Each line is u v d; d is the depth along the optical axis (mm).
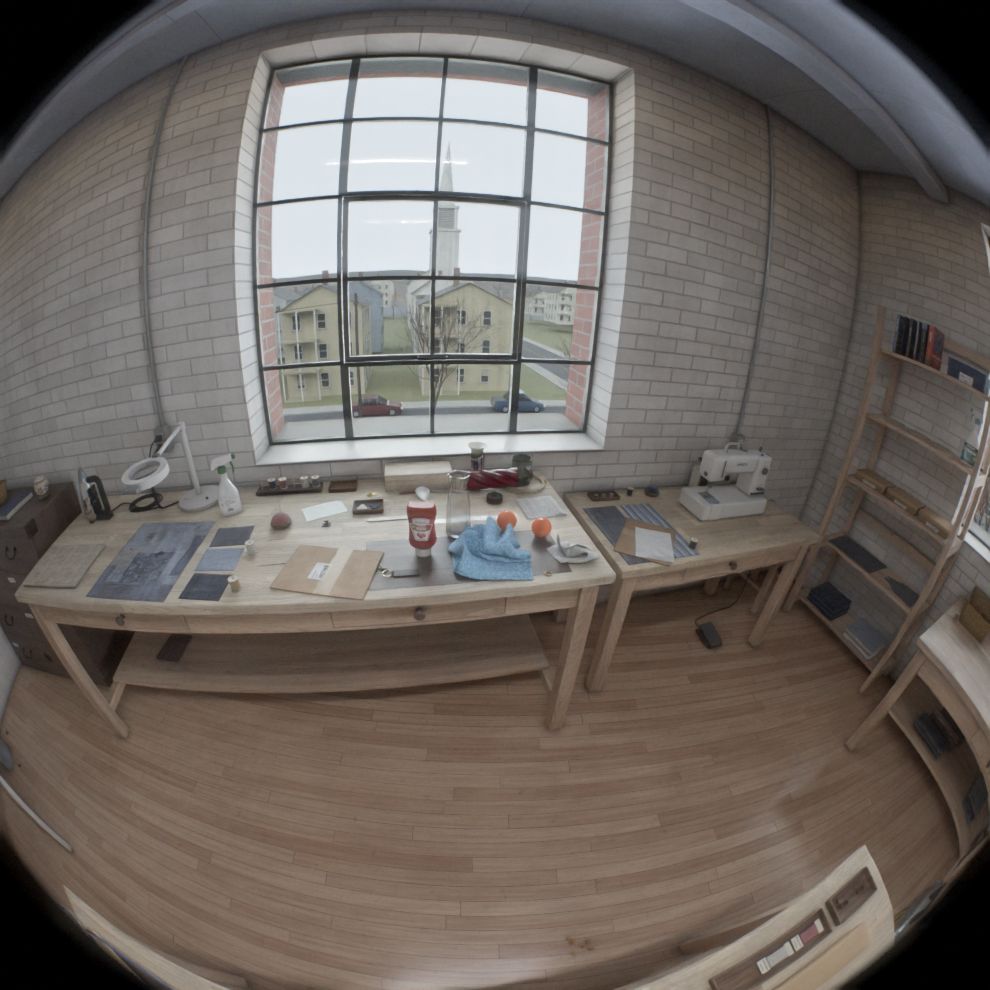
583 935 813
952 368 1072
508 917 889
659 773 1386
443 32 905
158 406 1321
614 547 1533
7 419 1050
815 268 1648
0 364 911
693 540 1521
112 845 673
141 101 646
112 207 892
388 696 1704
